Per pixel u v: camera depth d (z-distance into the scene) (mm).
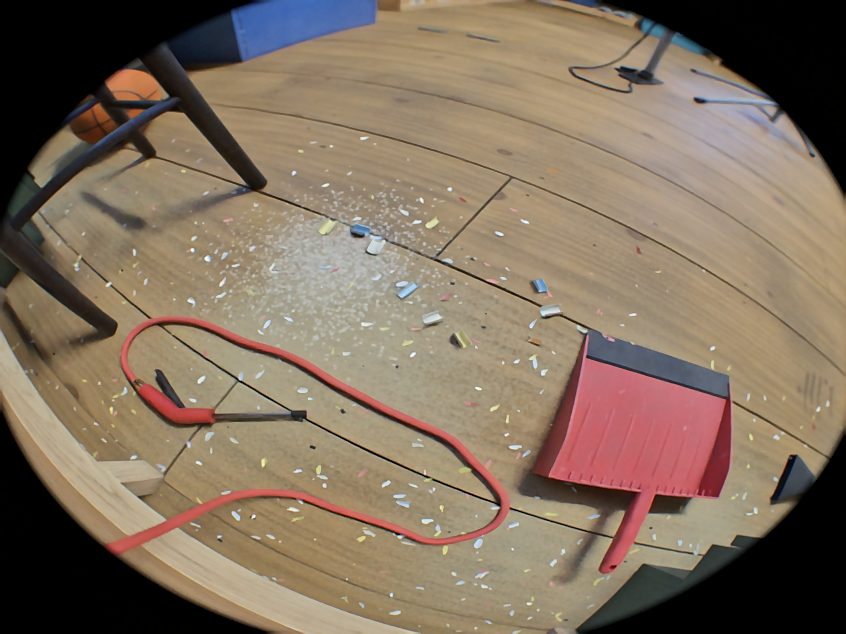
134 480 257
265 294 428
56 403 331
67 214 476
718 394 395
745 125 873
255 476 333
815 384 415
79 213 477
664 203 551
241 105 625
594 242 493
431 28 973
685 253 503
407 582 286
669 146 656
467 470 352
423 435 370
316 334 410
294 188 503
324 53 788
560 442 333
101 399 347
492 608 269
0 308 377
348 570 289
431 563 300
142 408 351
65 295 289
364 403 381
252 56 773
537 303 445
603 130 643
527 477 353
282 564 285
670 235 516
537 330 429
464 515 330
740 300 474
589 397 391
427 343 414
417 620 257
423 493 340
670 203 554
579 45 1035
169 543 186
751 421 386
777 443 369
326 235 469
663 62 1150
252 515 311
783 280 508
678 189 577
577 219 510
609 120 672
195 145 555
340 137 564
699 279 483
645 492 299
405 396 387
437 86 677
